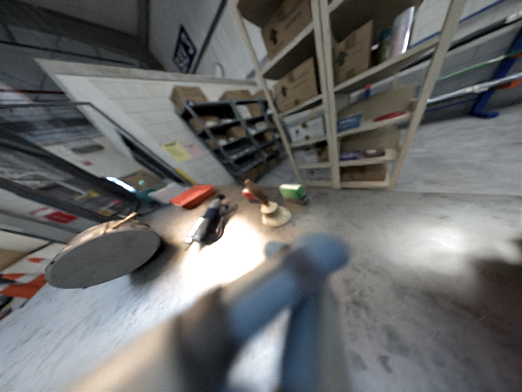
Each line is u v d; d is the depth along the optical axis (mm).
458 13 435
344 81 743
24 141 1003
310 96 874
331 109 840
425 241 145
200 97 1716
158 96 1656
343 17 621
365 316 113
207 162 2251
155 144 1666
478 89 1645
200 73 3656
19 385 165
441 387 77
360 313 115
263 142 3038
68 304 277
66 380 151
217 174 2427
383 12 716
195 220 430
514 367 75
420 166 1302
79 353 174
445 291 109
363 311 116
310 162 1488
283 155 3587
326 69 701
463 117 1940
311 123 1055
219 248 261
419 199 196
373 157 1032
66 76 1141
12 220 2454
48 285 394
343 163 1140
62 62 1122
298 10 667
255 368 109
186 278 223
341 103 1181
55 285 210
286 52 727
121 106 1412
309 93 863
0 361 209
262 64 2763
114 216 572
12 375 181
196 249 286
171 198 784
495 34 1438
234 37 2613
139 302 214
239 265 207
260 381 102
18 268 3604
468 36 1406
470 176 990
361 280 135
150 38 3549
